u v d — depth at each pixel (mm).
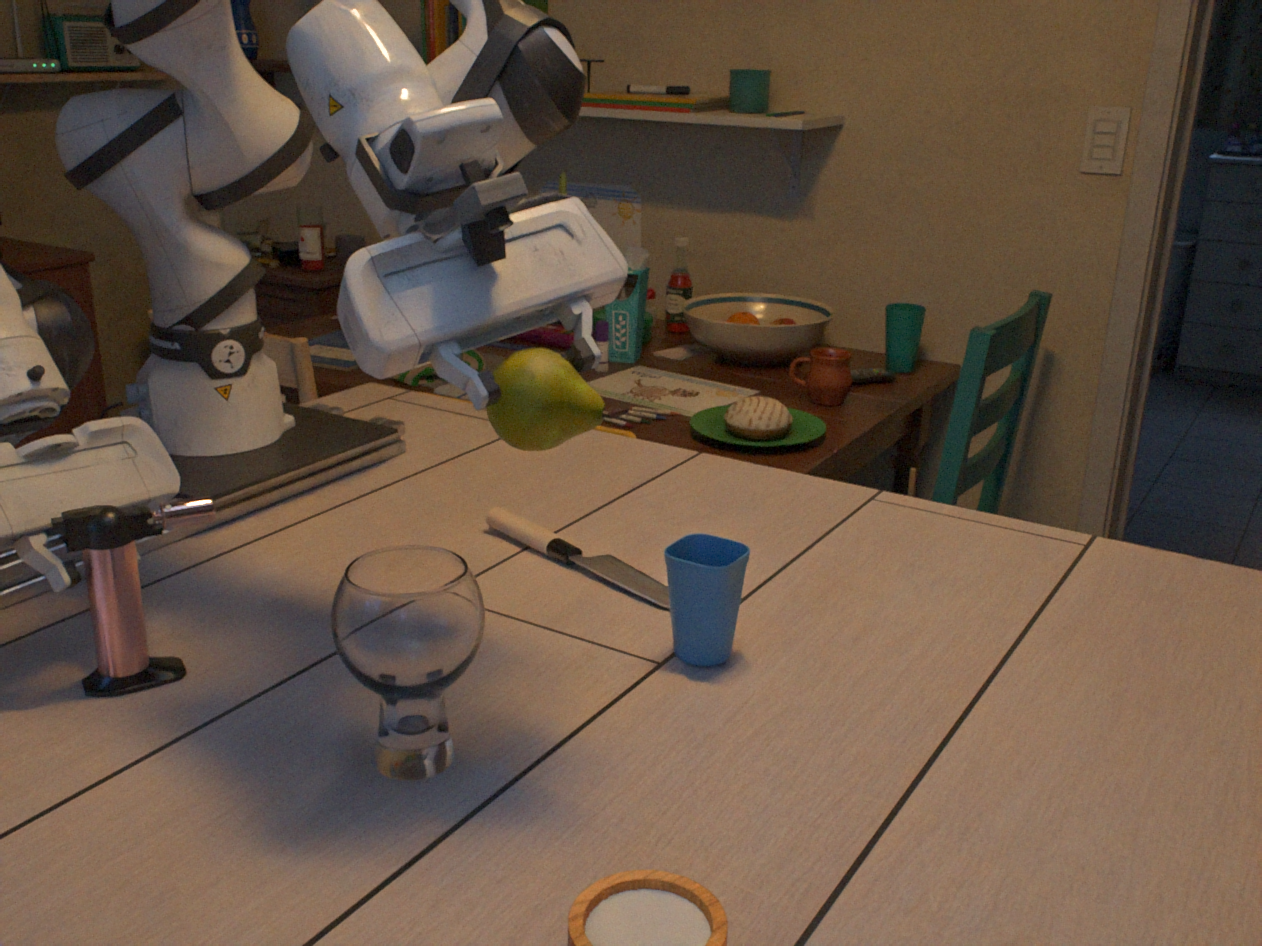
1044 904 793
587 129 2854
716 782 909
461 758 931
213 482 1335
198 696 1008
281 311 3057
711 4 2620
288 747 941
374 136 840
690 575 1035
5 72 3105
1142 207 2295
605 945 700
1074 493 2516
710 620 1046
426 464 1542
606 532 1349
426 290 816
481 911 773
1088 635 1146
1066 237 2387
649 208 2829
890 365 2478
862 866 823
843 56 2508
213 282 1368
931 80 2434
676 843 841
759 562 1283
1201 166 5471
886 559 1298
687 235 2798
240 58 1303
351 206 3280
